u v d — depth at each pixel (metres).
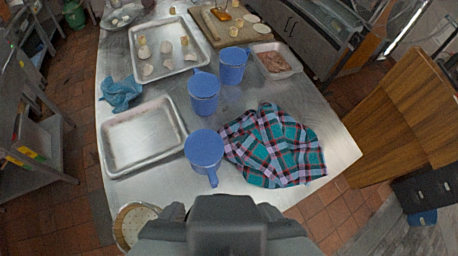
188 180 0.434
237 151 0.462
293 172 0.456
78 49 1.675
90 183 1.060
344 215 1.233
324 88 1.553
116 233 0.301
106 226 0.949
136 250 0.062
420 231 1.190
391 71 0.689
